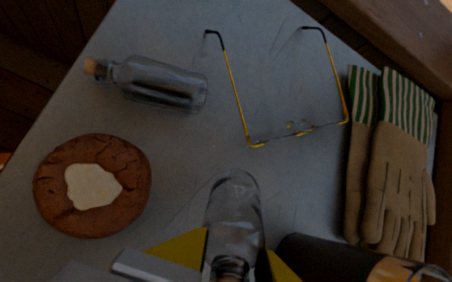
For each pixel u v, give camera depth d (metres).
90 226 0.189
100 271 0.074
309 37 0.332
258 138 0.276
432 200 0.327
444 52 0.424
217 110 0.262
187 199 0.235
